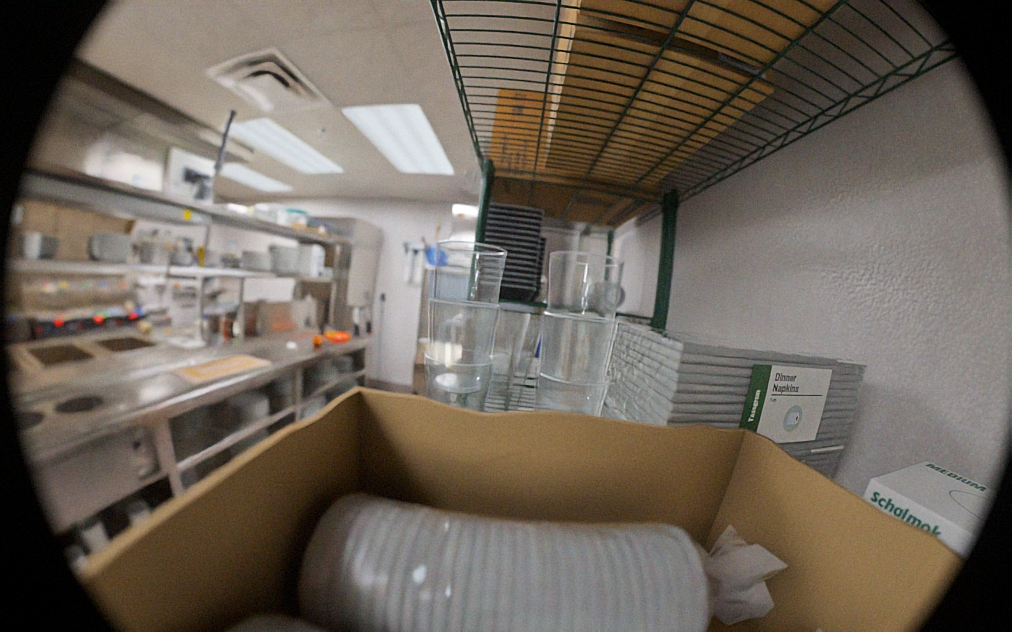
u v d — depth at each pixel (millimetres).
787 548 137
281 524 117
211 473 1200
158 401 811
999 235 102
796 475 152
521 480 219
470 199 3511
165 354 1173
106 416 571
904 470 127
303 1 710
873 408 258
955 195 149
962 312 150
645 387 300
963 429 131
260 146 1980
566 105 504
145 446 732
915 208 207
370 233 3381
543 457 217
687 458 217
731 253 645
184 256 1256
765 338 509
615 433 216
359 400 214
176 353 1238
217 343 1612
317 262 2637
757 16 210
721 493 220
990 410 105
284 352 1922
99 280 1677
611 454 217
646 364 309
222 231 3648
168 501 839
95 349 886
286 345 2113
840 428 243
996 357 106
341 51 1041
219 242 3626
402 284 3746
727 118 425
